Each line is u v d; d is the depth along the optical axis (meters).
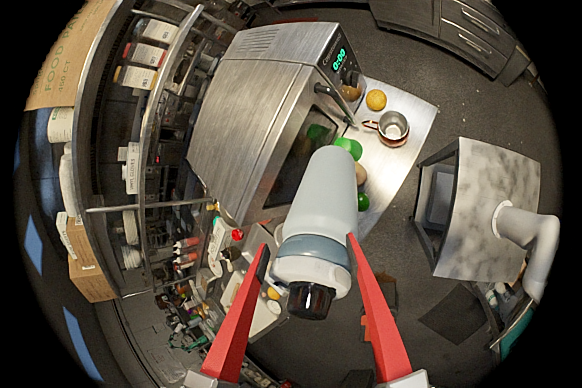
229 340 0.053
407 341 0.971
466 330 0.556
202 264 1.201
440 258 0.356
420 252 1.043
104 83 1.136
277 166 0.356
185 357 1.960
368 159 0.493
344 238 0.123
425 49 0.820
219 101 0.422
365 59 1.187
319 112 0.362
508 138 0.469
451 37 0.442
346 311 1.410
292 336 1.839
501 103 0.444
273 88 0.308
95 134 1.488
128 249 0.754
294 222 0.137
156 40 0.350
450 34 0.424
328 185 0.158
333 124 0.444
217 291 1.106
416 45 0.861
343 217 0.130
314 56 0.251
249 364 2.243
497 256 0.210
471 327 0.524
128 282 2.658
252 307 0.082
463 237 0.312
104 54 0.221
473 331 0.480
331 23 0.220
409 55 0.935
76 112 0.194
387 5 0.579
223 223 0.855
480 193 0.278
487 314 0.253
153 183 2.376
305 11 1.461
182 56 1.801
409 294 1.061
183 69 1.732
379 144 0.469
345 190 0.158
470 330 0.517
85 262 0.398
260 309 0.807
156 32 0.316
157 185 2.460
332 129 0.456
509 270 0.151
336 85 0.334
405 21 0.641
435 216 0.764
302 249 0.111
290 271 0.101
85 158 0.374
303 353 1.741
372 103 0.441
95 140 1.534
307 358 1.702
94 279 0.440
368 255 1.308
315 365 1.621
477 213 0.284
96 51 0.140
